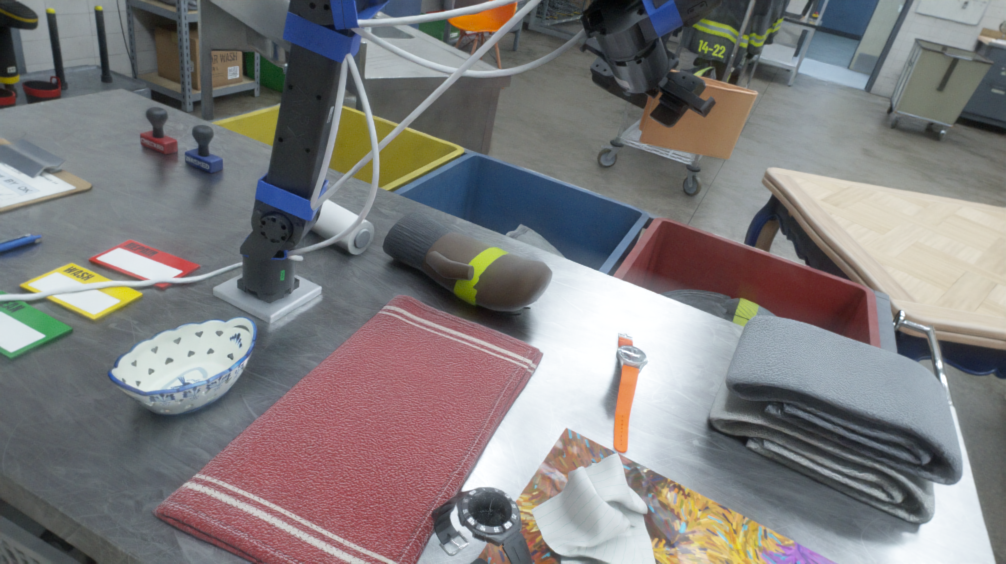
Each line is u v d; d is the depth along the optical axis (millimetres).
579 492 587
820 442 718
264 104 4076
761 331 811
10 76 2898
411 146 1781
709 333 962
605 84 754
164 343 679
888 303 1424
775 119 6306
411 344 795
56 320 724
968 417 2548
